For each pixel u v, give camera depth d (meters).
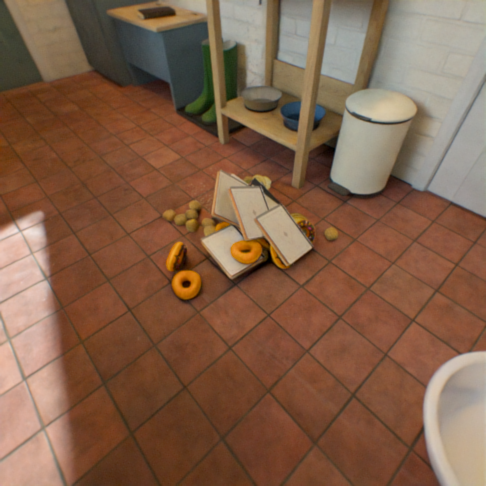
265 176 1.305
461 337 0.876
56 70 2.281
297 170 1.288
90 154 1.579
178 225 1.195
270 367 0.828
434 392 0.651
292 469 0.678
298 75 1.462
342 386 0.792
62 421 0.749
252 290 0.996
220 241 1.056
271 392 0.786
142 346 0.875
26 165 1.522
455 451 0.689
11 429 0.739
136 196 1.338
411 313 0.930
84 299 0.985
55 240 1.166
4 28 1.975
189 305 0.963
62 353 0.865
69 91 2.153
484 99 1.011
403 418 0.740
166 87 2.168
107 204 1.304
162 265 1.074
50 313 0.953
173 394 0.786
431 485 0.653
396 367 0.822
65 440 0.722
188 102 1.918
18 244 1.155
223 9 1.652
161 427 0.736
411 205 1.266
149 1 1.995
